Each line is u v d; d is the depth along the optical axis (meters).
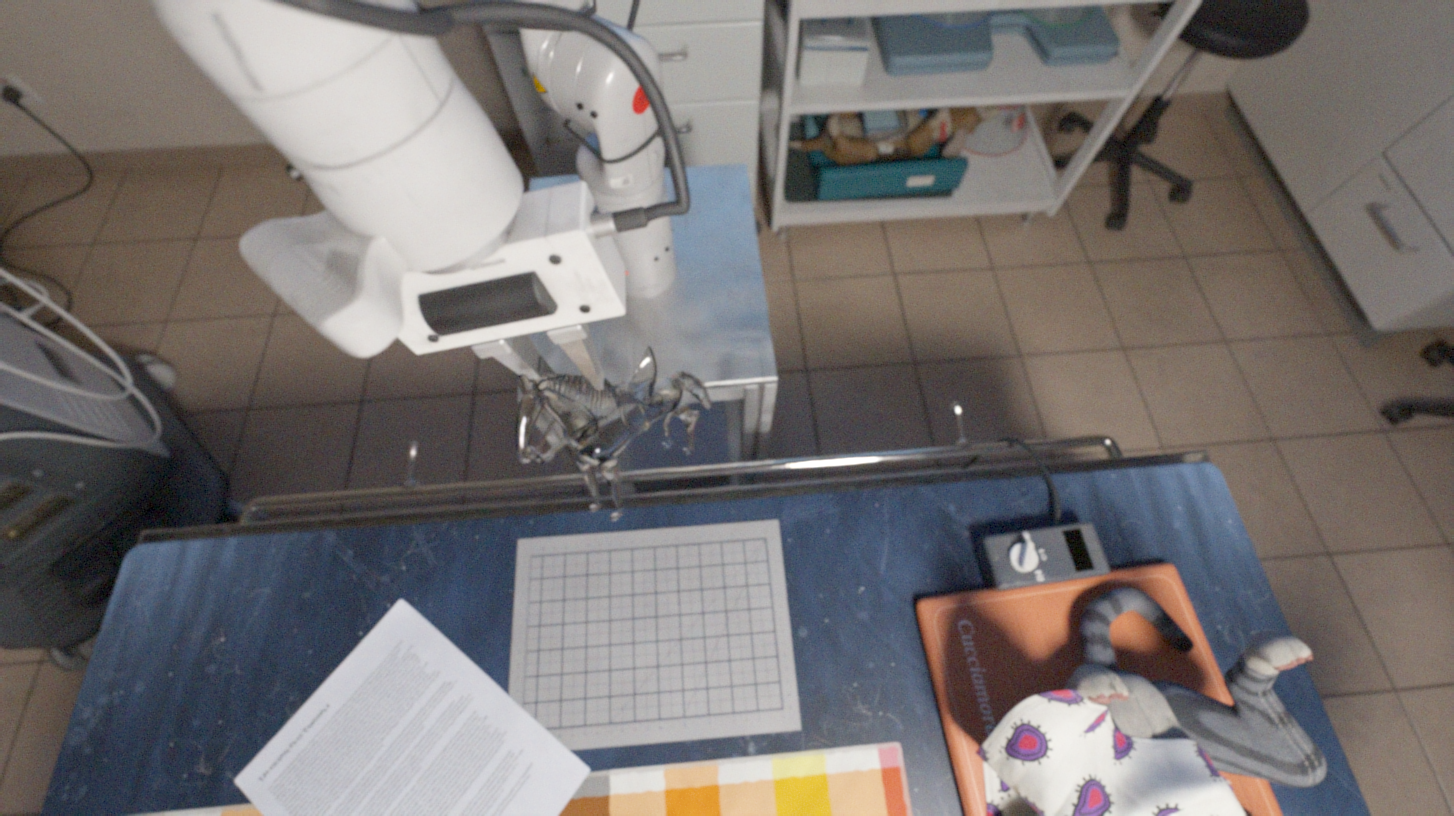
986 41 1.404
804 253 1.805
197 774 0.594
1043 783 0.484
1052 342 1.682
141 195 1.890
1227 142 2.004
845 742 0.607
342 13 0.167
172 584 0.669
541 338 0.766
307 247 0.241
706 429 1.299
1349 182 1.616
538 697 0.621
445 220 0.237
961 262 1.794
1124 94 1.420
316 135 0.199
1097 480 0.723
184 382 1.621
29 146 1.833
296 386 1.617
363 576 0.673
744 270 0.811
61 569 1.227
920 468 1.529
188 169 1.936
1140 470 0.728
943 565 0.681
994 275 1.777
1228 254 1.813
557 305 0.308
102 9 1.503
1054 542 0.660
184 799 0.585
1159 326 1.705
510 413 1.587
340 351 1.662
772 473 1.522
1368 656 1.348
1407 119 1.476
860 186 1.687
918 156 1.759
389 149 0.211
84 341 1.672
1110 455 0.787
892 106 1.401
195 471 1.348
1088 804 0.470
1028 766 0.492
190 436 1.405
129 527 1.274
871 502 0.711
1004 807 0.570
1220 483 0.721
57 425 1.139
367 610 0.658
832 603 0.664
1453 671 1.336
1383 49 1.516
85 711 0.617
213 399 1.600
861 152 1.597
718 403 1.325
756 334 0.770
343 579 0.672
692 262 0.816
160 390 1.461
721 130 1.349
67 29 1.538
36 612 1.222
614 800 0.585
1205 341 1.686
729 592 0.666
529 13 0.228
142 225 1.841
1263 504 1.491
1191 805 0.464
